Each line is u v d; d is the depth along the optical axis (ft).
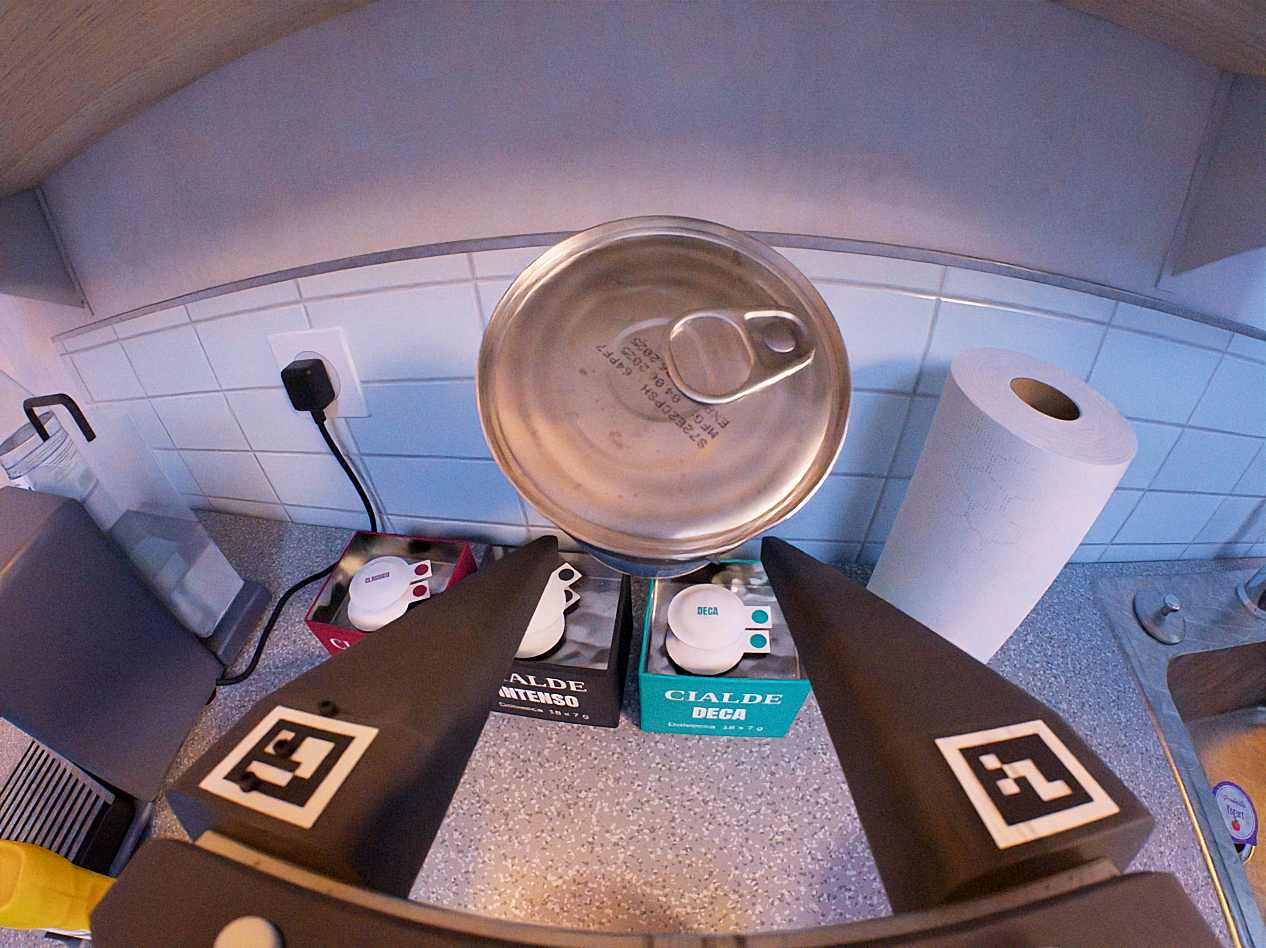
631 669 1.179
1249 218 0.452
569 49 0.703
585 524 0.351
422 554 1.210
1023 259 0.790
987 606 0.747
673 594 1.109
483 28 0.682
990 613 0.753
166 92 0.699
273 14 0.536
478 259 0.981
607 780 0.966
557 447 0.366
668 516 0.349
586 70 0.726
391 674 0.235
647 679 0.879
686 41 0.672
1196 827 0.566
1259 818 0.763
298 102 0.775
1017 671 1.022
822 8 0.590
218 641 1.128
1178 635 0.934
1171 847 0.565
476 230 0.954
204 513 1.715
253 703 1.087
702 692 0.886
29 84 0.336
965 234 0.794
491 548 1.147
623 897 0.768
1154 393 0.863
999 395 0.660
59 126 0.546
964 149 0.690
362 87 0.759
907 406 1.052
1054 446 0.559
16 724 0.513
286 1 0.503
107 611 0.766
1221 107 0.434
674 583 1.132
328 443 1.292
